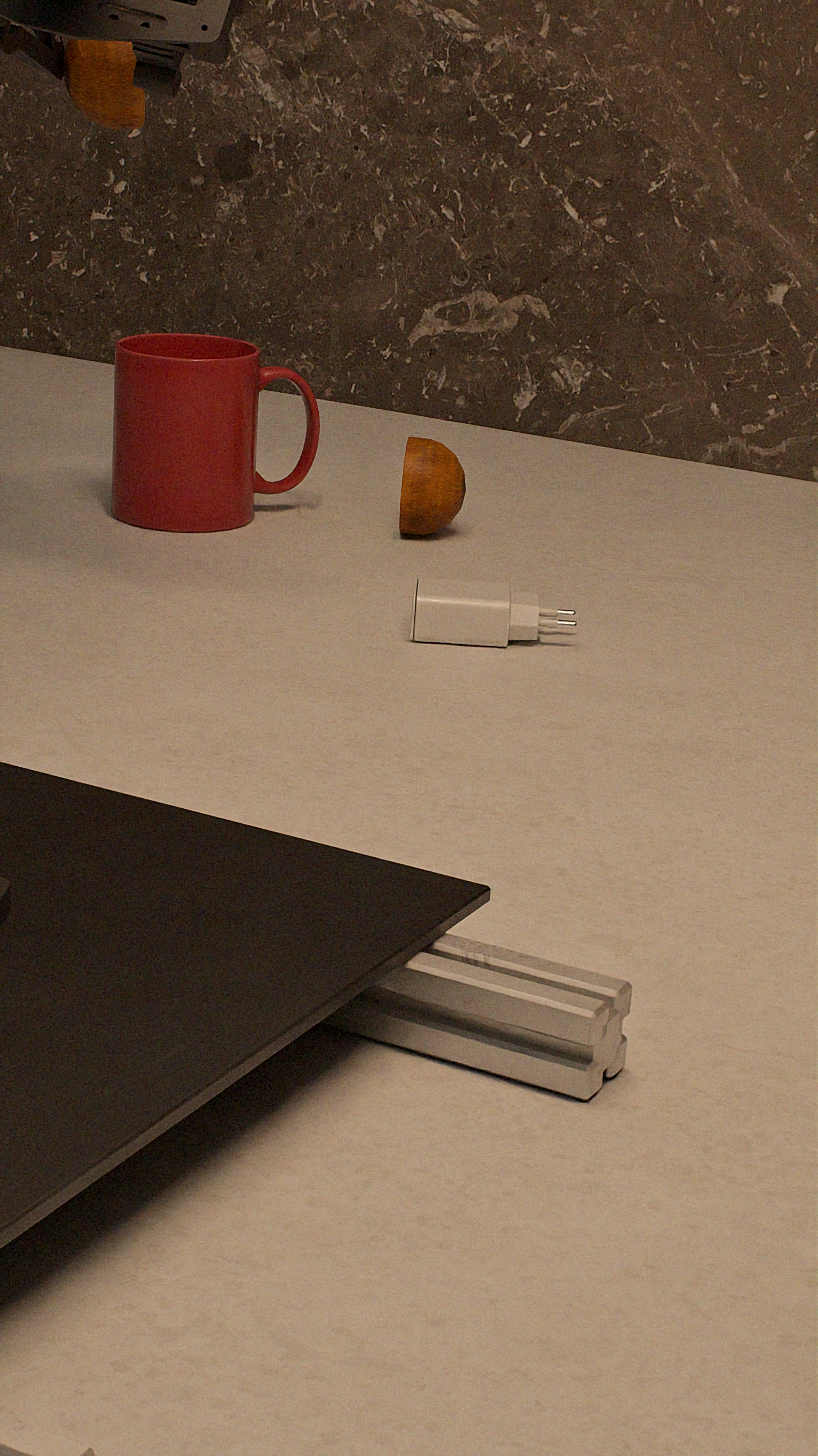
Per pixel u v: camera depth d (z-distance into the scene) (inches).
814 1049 31.87
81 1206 27.02
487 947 31.31
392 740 42.33
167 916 31.03
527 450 64.93
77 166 71.43
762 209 62.29
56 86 71.07
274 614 49.10
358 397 69.07
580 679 46.27
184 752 41.11
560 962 33.97
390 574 52.47
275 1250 26.40
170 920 30.91
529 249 65.52
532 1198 27.79
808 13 60.50
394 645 47.61
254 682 44.90
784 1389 24.51
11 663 45.08
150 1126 25.88
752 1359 24.98
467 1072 30.65
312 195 68.12
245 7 67.61
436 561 53.71
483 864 37.21
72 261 72.35
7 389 68.28
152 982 29.16
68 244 72.26
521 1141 29.04
